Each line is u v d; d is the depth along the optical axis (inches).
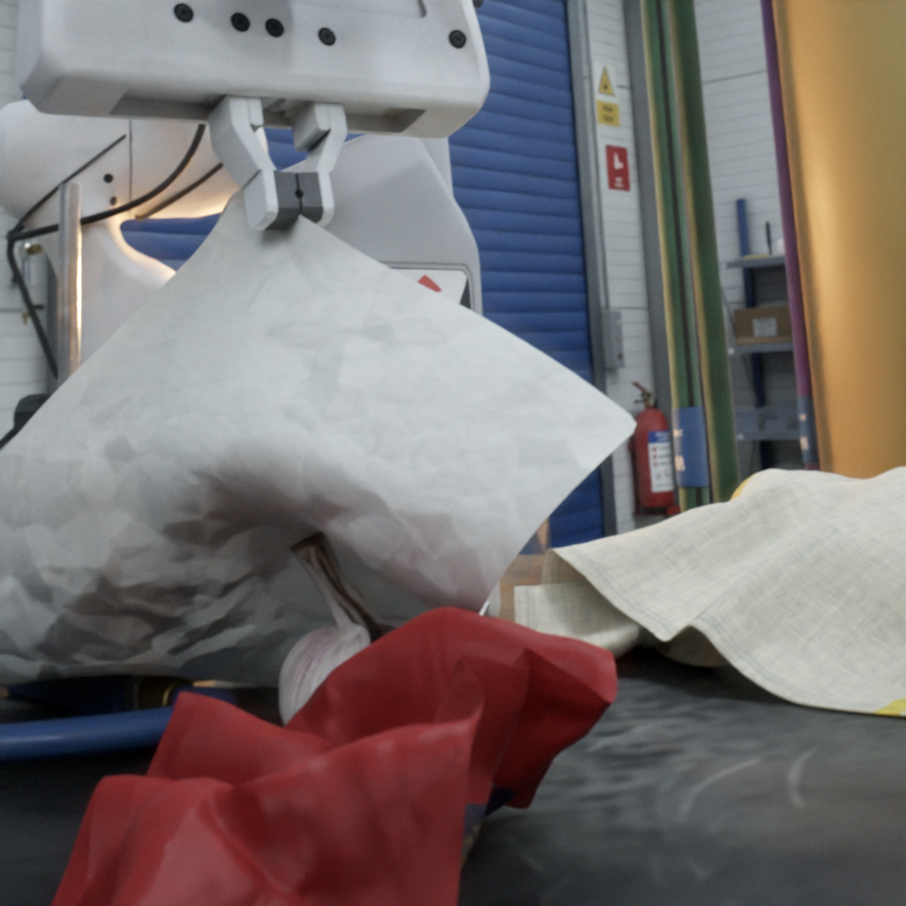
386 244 25.78
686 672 21.59
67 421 19.35
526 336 214.11
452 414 16.58
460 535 15.63
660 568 22.68
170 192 47.93
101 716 18.19
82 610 18.34
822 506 24.31
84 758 18.73
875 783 15.49
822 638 20.37
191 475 17.15
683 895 12.60
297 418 16.90
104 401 19.22
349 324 18.64
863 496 23.05
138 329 20.55
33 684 22.37
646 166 254.14
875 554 21.28
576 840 14.25
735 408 245.89
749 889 12.65
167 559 17.88
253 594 18.84
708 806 15.06
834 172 44.06
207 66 20.37
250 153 20.53
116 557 17.95
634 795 15.61
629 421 16.41
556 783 16.25
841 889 12.51
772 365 242.44
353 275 19.75
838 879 12.75
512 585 31.46
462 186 207.58
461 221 27.59
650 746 17.56
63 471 18.48
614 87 254.04
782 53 47.29
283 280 20.32
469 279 27.54
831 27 44.56
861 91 43.54
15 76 150.59
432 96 22.61
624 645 21.67
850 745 17.04
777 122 53.92
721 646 20.01
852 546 21.46
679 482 43.93
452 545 15.65
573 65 237.23
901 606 20.61
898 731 17.53
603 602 23.04
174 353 19.52
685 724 18.51
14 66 150.69
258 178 20.62
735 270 249.18
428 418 16.56
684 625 21.33
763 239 246.45
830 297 43.95
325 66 21.60
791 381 239.85
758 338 231.25
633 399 241.44
